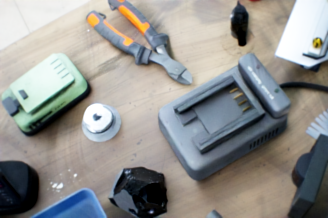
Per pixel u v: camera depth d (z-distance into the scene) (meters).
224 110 0.575
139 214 0.564
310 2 0.647
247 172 0.590
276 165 0.588
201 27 0.687
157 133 0.628
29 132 0.640
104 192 0.604
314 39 0.591
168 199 0.590
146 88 0.658
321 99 0.616
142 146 0.623
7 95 0.643
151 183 0.563
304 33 0.628
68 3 1.863
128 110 0.648
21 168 0.604
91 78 0.677
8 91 0.645
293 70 0.639
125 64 0.679
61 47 0.707
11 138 0.655
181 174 0.601
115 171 0.614
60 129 0.650
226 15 0.690
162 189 0.576
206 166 0.559
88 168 0.621
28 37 0.724
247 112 0.569
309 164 0.492
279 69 0.643
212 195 0.584
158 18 0.704
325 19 0.614
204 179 0.594
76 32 0.714
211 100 0.582
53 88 0.625
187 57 0.670
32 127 0.633
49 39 0.716
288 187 0.575
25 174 0.600
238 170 0.593
